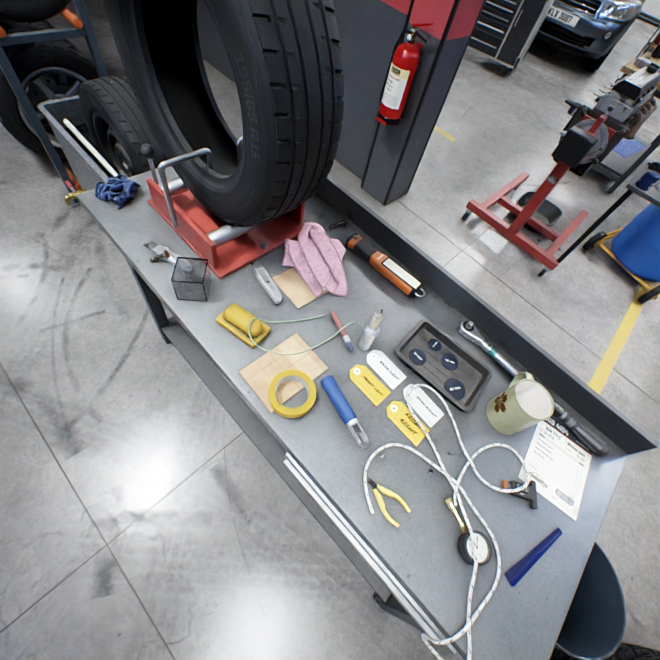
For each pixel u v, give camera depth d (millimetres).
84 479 1386
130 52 794
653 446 824
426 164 3110
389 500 726
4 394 1499
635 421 2020
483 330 1012
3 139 2330
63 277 1854
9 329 1654
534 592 681
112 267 1943
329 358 880
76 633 1152
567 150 1935
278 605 1284
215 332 862
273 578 1325
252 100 571
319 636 1258
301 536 1416
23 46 1722
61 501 1335
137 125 1378
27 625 1141
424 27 1820
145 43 780
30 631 1135
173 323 1639
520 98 4367
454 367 925
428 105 2122
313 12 544
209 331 861
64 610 1176
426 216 2700
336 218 1168
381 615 1323
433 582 660
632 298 2625
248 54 525
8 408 1473
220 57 3232
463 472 778
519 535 733
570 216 3087
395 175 2447
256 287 957
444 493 753
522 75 4837
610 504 1722
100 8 3617
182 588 1261
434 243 2545
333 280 1009
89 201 1016
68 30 1604
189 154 832
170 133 892
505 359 943
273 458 1399
